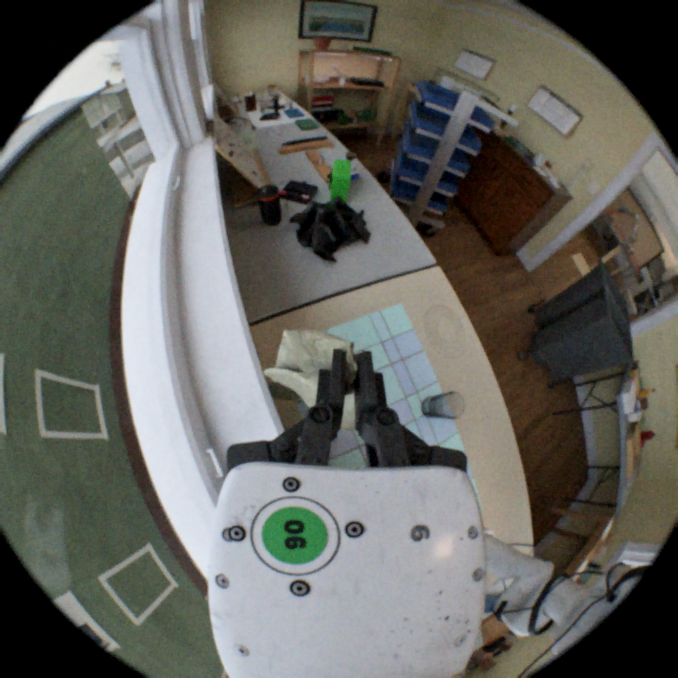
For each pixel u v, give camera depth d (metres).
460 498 0.066
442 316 0.648
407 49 0.947
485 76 0.780
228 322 0.322
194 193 0.398
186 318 0.318
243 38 0.570
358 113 1.854
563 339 1.013
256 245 0.664
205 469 0.228
